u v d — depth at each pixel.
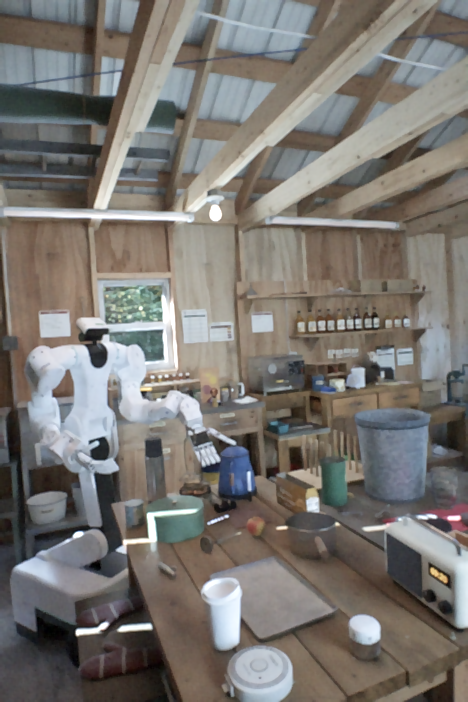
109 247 3.569
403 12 1.229
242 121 3.215
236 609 0.933
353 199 3.373
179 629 1.007
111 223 3.572
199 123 3.105
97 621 1.508
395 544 1.095
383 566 1.219
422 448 1.724
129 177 2.818
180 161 3.199
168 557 1.352
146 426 3.014
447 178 4.041
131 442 2.978
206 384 3.405
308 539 1.282
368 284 4.166
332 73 1.534
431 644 0.900
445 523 1.465
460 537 1.330
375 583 1.140
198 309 3.849
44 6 2.264
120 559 2.191
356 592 1.107
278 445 3.351
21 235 3.330
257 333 3.945
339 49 1.430
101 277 3.464
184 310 3.802
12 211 2.777
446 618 0.943
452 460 4.127
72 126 2.900
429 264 4.797
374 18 1.268
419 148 3.835
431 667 0.852
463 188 3.174
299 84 1.669
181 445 3.105
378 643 0.879
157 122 2.149
